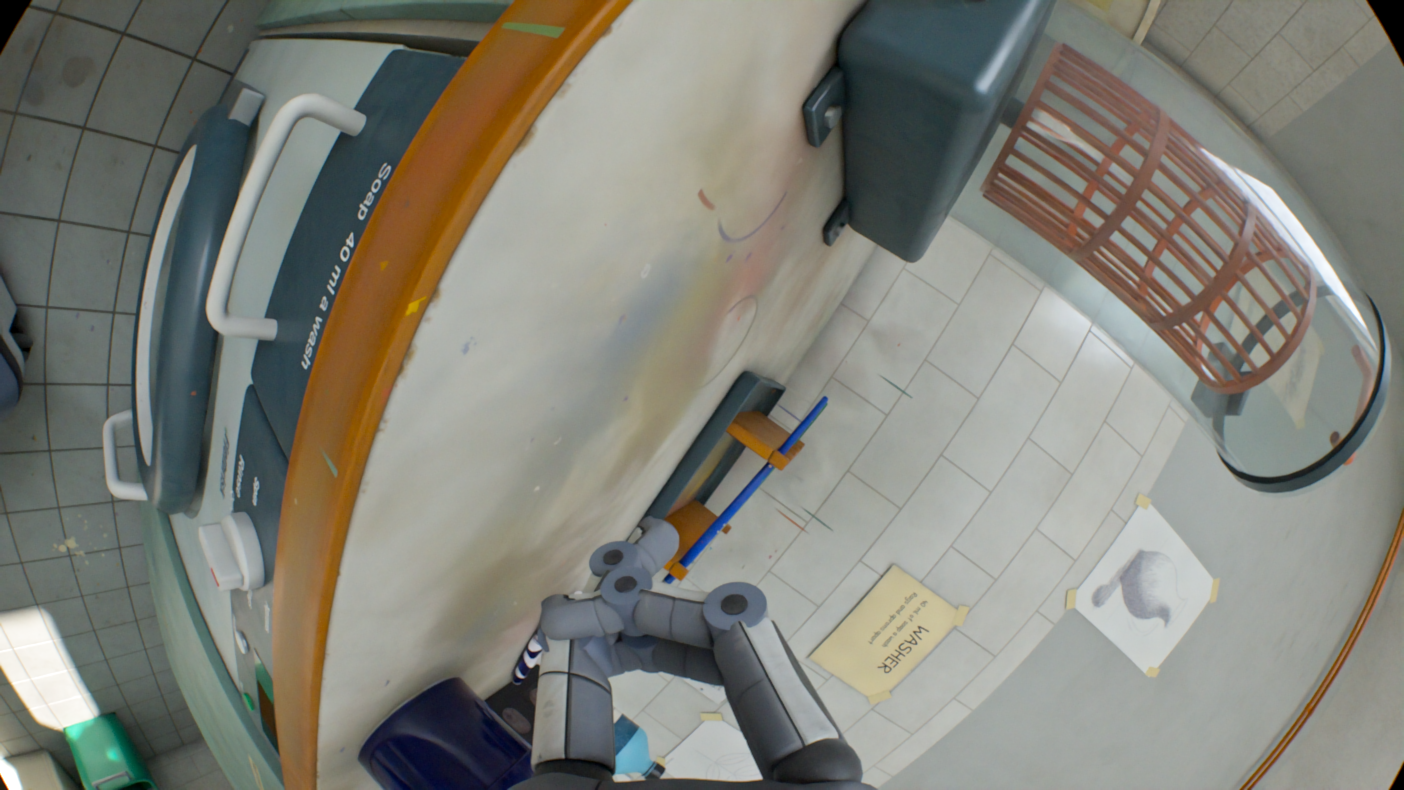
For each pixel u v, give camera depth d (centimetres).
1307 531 34.0
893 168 22.6
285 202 17.8
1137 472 50.7
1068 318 54.4
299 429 10.9
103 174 22.0
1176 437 48.0
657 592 12.6
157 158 30.3
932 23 13.5
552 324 14.2
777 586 68.8
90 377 32.9
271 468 16.8
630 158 12.0
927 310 61.4
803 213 27.3
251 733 24.2
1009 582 57.6
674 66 10.6
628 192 13.0
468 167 8.5
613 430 24.0
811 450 67.1
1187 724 42.2
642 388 23.7
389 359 9.4
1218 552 43.8
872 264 63.7
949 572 60.7
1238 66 26.8
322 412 10.3
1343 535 28.0
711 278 22.2
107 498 41.3
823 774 7.1
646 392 24.5
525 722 36.3
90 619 36.0
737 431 40.3
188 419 20.1
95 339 32.1
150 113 24.7
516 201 9.8
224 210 19.4
